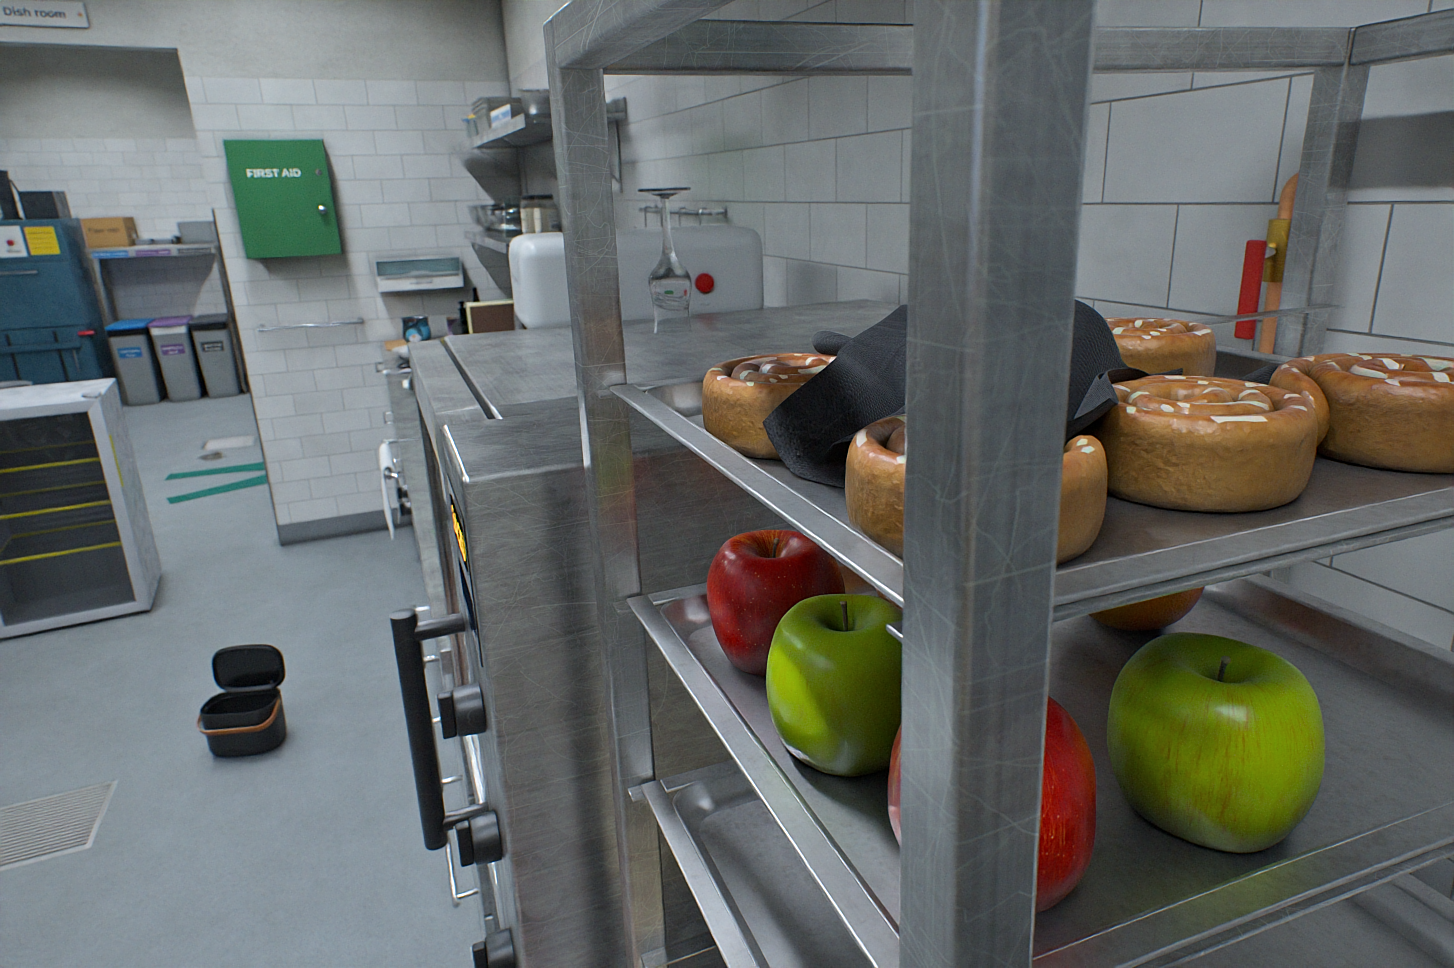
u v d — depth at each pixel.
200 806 2.491
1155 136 0.909
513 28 3.890
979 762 0.204
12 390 3.627
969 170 0.168
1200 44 0.608
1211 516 0.337
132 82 7.296
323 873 2.223
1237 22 0.815
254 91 3.825
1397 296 0.723
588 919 0.734
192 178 7.591
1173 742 0.349
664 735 0.717
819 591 0.477
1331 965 0.467
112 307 7.584
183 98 7.437
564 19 0.434
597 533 0.542
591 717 0.689
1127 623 0.511
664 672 0.702
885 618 0.408
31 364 7.013
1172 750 0.349
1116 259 0.976
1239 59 0.623
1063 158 0.172
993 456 0.184
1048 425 0.187
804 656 0.395
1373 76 0.718
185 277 7.747
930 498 0.196
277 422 4.172
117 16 3.609
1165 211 0.910
